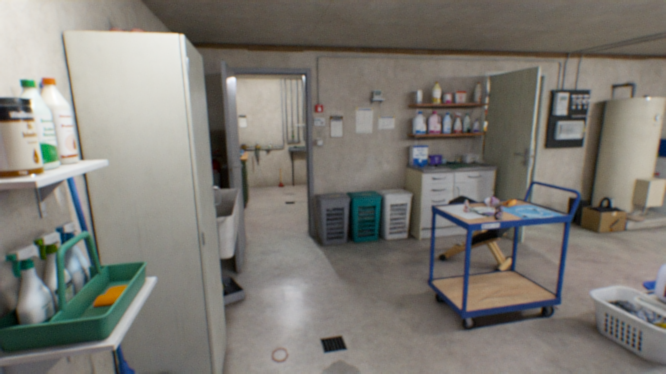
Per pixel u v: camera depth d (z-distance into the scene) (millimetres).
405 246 4054
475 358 2170
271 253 3906
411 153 4377
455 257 3718
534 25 3200
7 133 823
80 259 1187
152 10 2590
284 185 7815
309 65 4009
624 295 2493
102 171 1457
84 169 1060
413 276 3293
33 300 939
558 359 2150
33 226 1117
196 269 1623
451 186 4189
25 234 1077
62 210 1286
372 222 4285
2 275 973
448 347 2277
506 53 4469
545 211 2513
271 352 2255
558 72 4714
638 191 4561
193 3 2448
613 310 2264
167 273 1598
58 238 1081
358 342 2342
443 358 2175
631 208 4666
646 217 4594
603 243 4052
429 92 4381
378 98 4156
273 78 7144
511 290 2651
